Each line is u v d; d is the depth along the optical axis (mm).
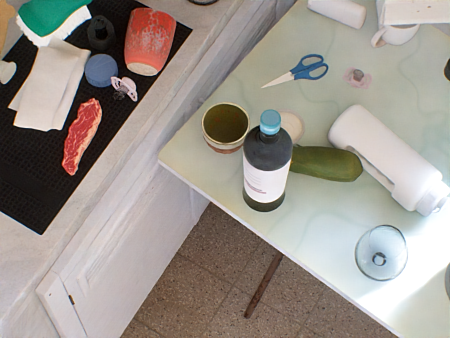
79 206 1546
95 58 1644
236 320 2413
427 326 1628
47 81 1619
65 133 1601
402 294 1653
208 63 1847
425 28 1897
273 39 1884
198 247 2500
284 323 2410
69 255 1674
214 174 1754
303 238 1699
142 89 1639
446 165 1763
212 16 1708
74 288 1770
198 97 1886
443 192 1655
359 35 1889
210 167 1761
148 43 1592
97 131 1603
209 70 1864
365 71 1852
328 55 1868
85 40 1683
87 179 1567
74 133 1590
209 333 2398
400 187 1666
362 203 1729
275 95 1828
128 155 1616
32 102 1600
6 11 1631
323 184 1746
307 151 1718
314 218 1716
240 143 1714
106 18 1704
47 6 1668
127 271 2034
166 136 1823
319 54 1869
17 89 1639
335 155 1692
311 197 1734
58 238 1521
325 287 2453
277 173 1576
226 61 1938
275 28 1896
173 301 2435
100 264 1832
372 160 1685
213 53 1857
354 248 1691
